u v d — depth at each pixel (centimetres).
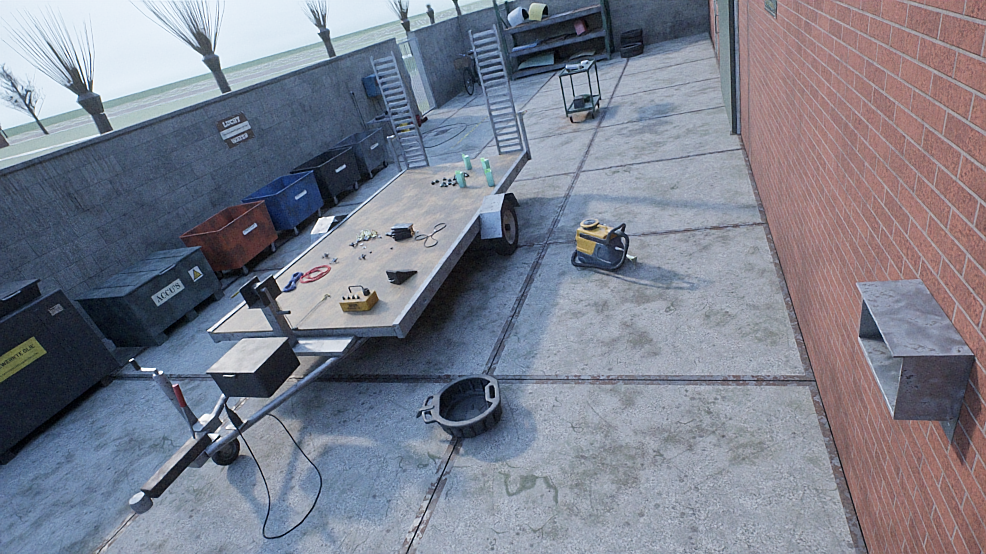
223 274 673.3
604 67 1304.5
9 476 397.3
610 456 275.5
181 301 554.2
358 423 349.7
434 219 503.1
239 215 695.6
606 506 250.8
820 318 264.8
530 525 252.1
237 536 291.2
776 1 332.4
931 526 142.9
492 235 477.9
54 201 550.1
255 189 801.0
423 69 1333.4
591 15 1444.0
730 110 653.5
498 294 453.0
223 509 311.8
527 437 301.6
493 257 519.2
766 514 228.3
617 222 518.3
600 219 534.2
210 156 730.2
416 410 346.5
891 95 151.7
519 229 563.2
